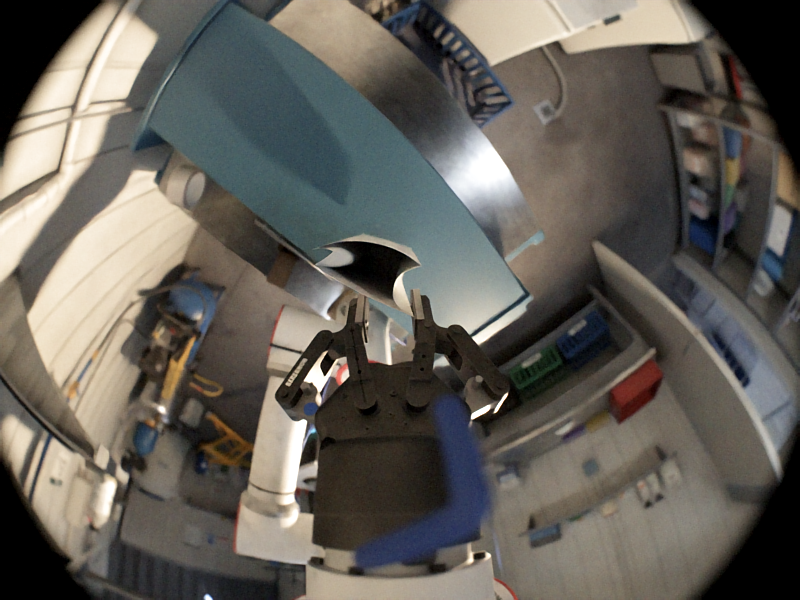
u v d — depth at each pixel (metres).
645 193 1.201
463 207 0.392
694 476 0.627
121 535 1.024
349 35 0.296
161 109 0.210
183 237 1.016
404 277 0.466
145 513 1.635
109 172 0.257
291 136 0.298
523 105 0.936
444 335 0.168
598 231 1.405
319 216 0.381
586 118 0.937
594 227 1.385
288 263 0.546
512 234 0.596
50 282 0.189
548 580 0.923
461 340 0.158
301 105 0.272
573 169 1.144
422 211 0.393
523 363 1.830
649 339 1.277
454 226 0.412
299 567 2.178
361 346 0.150
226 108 0.248
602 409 1.359
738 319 0.762
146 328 1.120
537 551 1.176
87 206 0.238
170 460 2.173
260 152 0.304
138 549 1.092
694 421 0.818
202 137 0.266
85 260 0.311
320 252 0.420
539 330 1.945
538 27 0.308
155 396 1.249
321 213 0.379
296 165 0.327
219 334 1.667
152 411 1.193
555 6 0.213
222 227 0.500
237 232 0.515
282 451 0.377
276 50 0.209
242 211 0.487
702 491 0.498
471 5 0.380
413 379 0.130
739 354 1.073
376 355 0.497
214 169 0.303
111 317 0.594
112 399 0.824
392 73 0.358
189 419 2.140
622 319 1.299
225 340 1.709
